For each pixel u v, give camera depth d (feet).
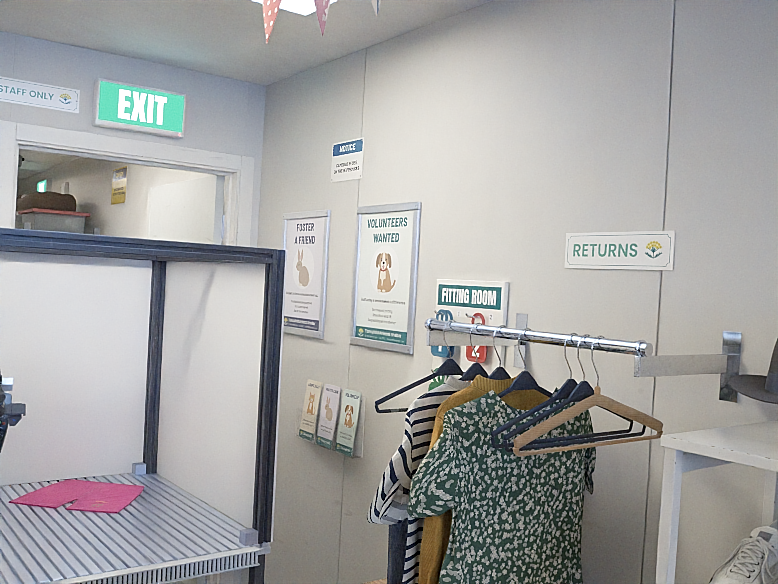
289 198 9.946
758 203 4.924
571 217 6.180
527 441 4.329
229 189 10.501
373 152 8.457
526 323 6.514
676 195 5.414
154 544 6.804
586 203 6.062
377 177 8.378
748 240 4.971
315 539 9.127
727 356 4.968
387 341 8.095
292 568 9.539
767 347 4.842
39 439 8.527
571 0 6.254
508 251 6.736
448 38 7.498
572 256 6.138
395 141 8.137
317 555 9.078
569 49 6.255
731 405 5.022
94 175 17.358
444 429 4.826
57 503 7.749
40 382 8.512
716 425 5.102
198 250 6.542
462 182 7.257
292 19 7.834
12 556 6.289
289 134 10.015
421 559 5.102
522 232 6.609
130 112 9.391
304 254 9.555
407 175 7.947
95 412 8.899
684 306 5.332
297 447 9.544
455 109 7.376
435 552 5.028
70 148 9.131
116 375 9.034
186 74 9.941
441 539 5.041
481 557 4.994
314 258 9.358
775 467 3.538
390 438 8.011
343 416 8.607
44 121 8.951
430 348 7.544
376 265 8.308
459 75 7.347
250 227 10.516
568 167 6.223
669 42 5.498
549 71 6.423
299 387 9.558
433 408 5.329
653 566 5.441
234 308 7.787
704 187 5.240
